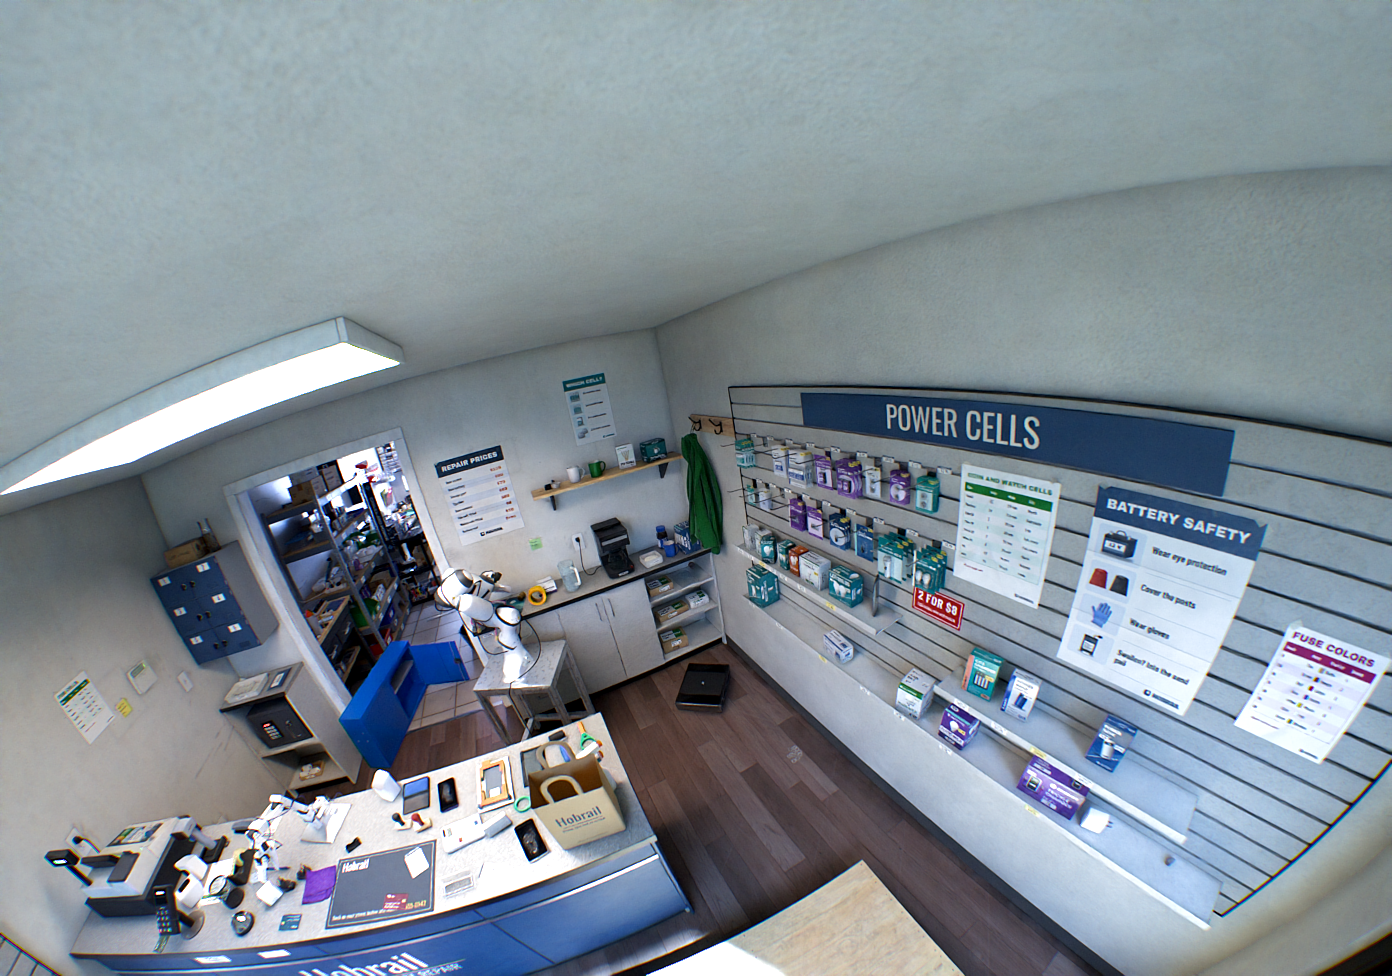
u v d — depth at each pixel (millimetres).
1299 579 298
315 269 428
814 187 578
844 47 234
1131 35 128
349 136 220
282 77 130
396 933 719
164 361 420
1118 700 663
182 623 1403
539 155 363
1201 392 440
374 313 736
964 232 784
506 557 2551
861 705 1733
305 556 2852
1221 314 368
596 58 229
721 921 1251
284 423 1767
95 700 724
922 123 357
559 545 2696
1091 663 730
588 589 2536
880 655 1510
